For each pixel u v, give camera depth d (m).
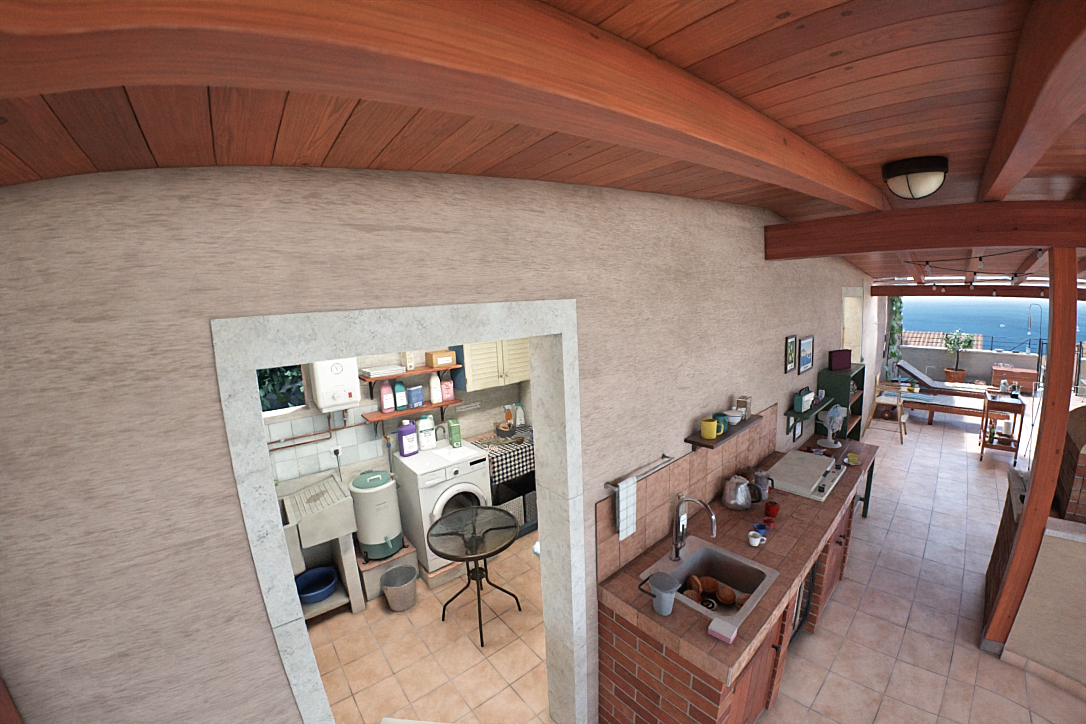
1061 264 1.367
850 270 4.455
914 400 5.608
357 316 0.983
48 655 0.560
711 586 1.730
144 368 0.713
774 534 1.916
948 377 7.505
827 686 1.795
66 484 0.620
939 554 2.639
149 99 0.459
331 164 0.896
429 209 1.093
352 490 2.757
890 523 3.182
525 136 0.897
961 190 1.854
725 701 1.267
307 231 0.900
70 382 0.626
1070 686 1.259
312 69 0.329
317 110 0.624
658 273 1.809
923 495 3.540
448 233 1.135
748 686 1.481
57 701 0.557
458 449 3.221
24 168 0.486
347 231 0.959
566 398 1.470
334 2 0.292
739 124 0.770
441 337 1.135
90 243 0.634
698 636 1.339
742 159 0.833
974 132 0.915
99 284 0.651
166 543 0.742
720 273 2.204
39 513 0.582
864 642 2.025
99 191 0.633
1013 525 1.786
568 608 1.599
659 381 1.868
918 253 3.598
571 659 1.627
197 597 0.779
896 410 6.294
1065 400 1.405
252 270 0.833
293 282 0.890
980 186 1.681
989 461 3.971
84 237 0.625
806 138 1.055
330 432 2.901
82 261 0.627
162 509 0.739
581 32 0.473
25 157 0.456
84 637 0.617
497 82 0.411
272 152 0.762
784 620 1.659
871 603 2.321
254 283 0.838
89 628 0.626
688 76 0.638
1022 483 1.967
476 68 0.384
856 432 4.049
